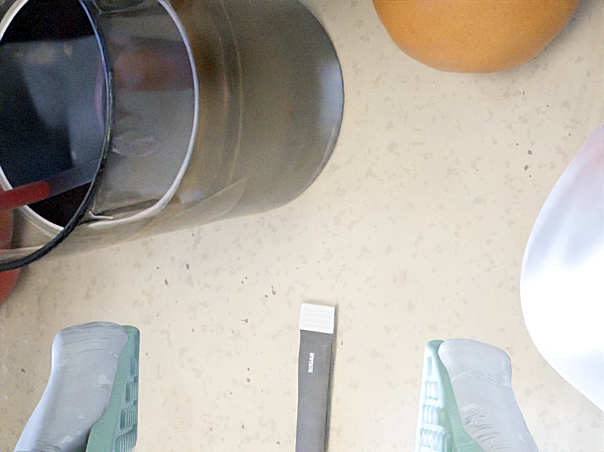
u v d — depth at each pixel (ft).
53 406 0.807
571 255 1.144
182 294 1.859
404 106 1.709
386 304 1.754
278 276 1.804
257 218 1.803
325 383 1.776
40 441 0.778
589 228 1.138
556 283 1.155
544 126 1.649
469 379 0.870
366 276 1.759
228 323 1.840
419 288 1.735
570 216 1.185
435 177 1.707
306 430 1.790
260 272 1.812
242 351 1.838
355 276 1.764
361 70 1.722
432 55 1.541
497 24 1.499
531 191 1.666
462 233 1.705
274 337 1.818
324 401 1.781
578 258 1.133
